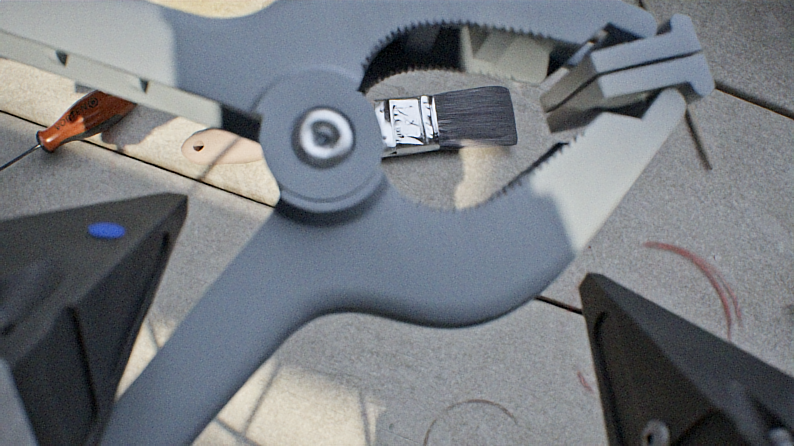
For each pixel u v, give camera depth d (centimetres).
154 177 37.9
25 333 5.6
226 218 37.5
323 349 36.1
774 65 39.9
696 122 38.3
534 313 36.6
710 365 8.8
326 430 35.3
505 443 35.2
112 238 8.3
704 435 7.7
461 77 39.3
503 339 36.3
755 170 38.5
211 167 38.0
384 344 36.2
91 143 39.5
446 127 37.2
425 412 35.5
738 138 38.9
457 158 38.3
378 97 39.0
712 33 40.2
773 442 6.9
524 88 39.2
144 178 37.9
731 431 7.2
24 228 7.9
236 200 37.7
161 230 9.6
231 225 37.4
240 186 37.9
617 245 37.5
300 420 35.4
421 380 35.9
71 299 6.4
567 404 35.7
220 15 39.9
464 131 37.2
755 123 39.1
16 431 5.3
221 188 38.6
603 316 11.4
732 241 37.6
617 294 11.3
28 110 38.6
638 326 9.9
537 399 35.7
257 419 35.3
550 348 36.3
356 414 35.5
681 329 10.2
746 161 38.6
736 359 9.3
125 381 35.6
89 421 7.7
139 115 38.6
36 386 5.6
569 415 35.6
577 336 36.4
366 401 35.6
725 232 37.7
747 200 38.1
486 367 36.0
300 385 35.7
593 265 37.2
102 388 7.8
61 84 39.0
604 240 37.5
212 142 36.7
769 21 40.5
